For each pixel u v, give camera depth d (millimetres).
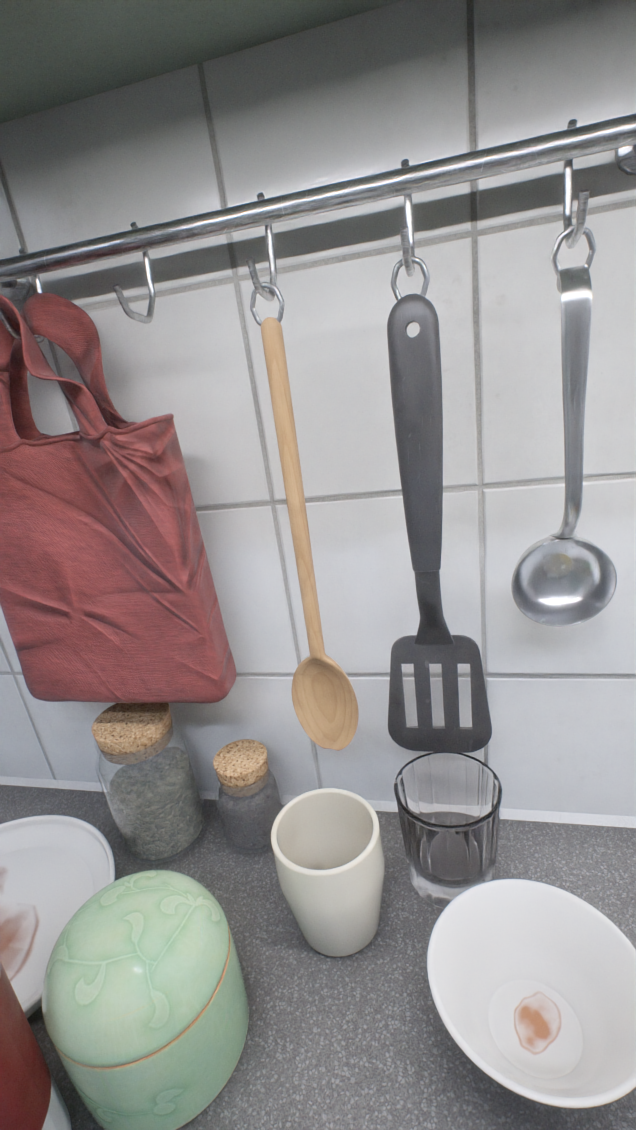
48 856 514
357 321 360
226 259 363
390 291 349
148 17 276
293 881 366
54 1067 360
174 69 326
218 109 331
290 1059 345
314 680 416
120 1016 291
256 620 470
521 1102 312
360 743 498
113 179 358
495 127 306
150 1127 314
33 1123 285
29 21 266
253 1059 348
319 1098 325
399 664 408
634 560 382
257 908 443
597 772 456
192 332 386
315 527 425
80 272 387
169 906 335
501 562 403
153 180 353
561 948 351
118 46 296
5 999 275
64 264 347
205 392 401
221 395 400
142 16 274
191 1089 315
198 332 385
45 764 606
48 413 436
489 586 413
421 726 424
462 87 302
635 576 386
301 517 358
